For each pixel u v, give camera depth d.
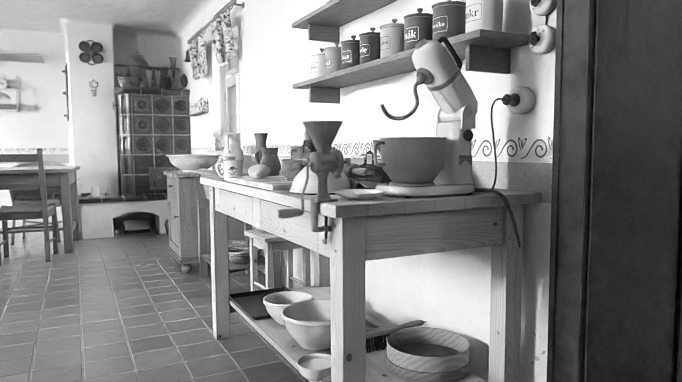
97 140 6.013
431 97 2.042
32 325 2.810
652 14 1.492
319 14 2.438
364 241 1.342
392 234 1.394
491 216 1.552
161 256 4.608
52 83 6.492
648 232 1.556
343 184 1.579
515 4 1.641
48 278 3.844
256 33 3.883
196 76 5.208
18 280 3.784
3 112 6.278
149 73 6.230
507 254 1.577
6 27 6.170
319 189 1.337
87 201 5.444
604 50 1.409
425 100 2.077
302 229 1.560
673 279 1.632
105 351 2.441
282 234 1.713
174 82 6.730
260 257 3.665
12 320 2.894
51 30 6.338
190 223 3.922
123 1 5.117
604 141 1.435
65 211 4.732
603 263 1.470
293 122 3.316
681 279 1.635
